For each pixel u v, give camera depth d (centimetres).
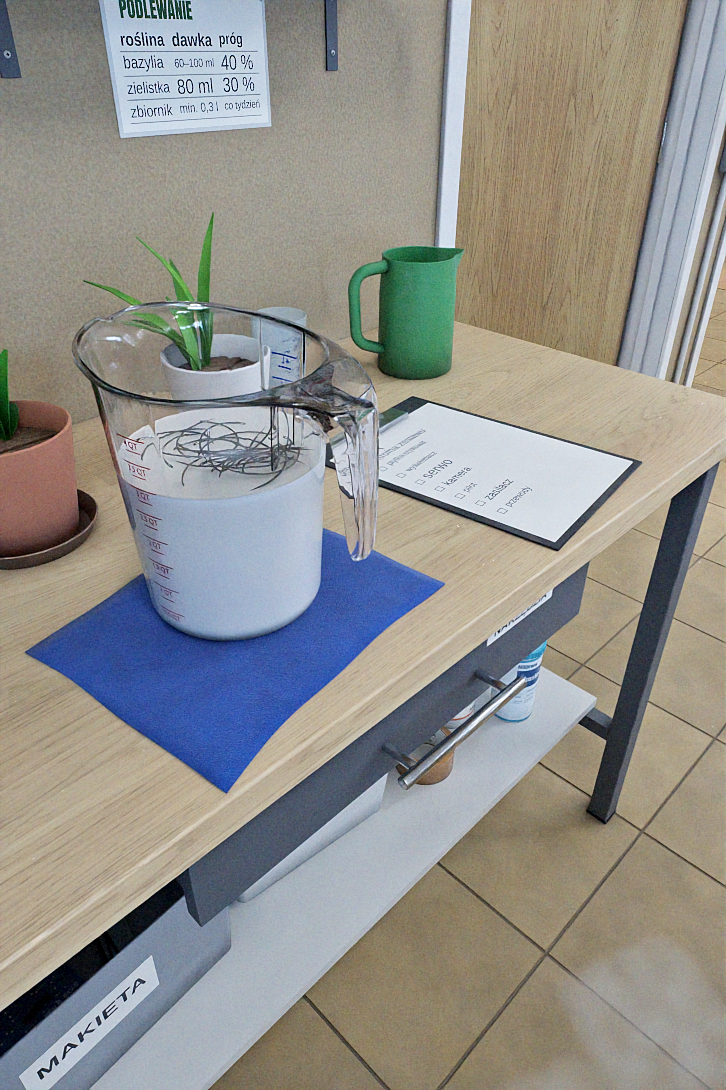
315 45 98.3
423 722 68.3
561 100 201.0
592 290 218.1
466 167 225.9
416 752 129.1
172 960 89.6
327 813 62.1
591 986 121.3
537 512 77.0
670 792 152.9
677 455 88.6
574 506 78.1
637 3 180.9
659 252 204.7
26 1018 92.8
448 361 109.0
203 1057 90.2
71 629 61.6
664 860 140.1
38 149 79.8
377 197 116.4
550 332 232.0
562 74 198.1
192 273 98.7
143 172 88.8
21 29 74.4
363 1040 114.5
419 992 120.4
